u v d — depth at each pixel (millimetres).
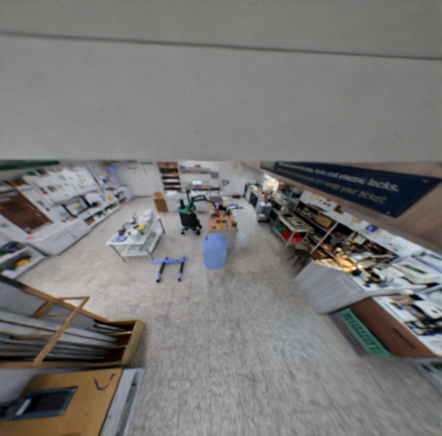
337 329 1913
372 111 300
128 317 2016
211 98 270
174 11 171
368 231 1975
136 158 339
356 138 336
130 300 2239
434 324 1298
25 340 983
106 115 279
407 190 669
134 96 262
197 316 2039
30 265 2743
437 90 281
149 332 1856
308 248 3235
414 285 1435
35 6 167
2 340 837
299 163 1431
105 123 288
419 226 648
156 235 3557
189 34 205
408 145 354
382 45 222
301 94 274
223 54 233
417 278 1391
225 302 2229
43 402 899
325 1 157
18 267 2695
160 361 1606
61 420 856
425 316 1348
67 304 1238
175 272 2752
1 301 876
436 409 1331
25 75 236
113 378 1014
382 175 762
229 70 246
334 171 1045
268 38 211
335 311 2036
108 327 1659
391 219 746
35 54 221
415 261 1531
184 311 2099
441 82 273
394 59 248
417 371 1558
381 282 1445
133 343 1640
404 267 1474
